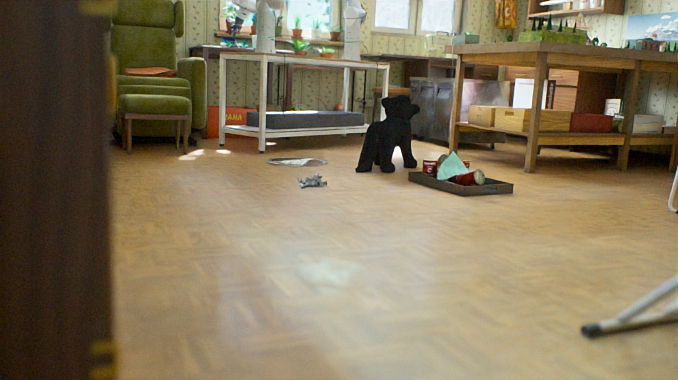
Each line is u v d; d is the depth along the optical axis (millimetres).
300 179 3124
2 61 705
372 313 1384
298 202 2555
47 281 771
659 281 1728
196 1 5073
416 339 1257
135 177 2943
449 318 1378
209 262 1693
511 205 2723
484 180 2932
